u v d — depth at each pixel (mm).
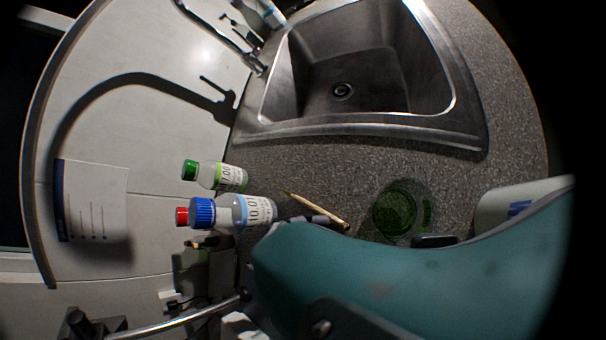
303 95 389
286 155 220
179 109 269
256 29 323
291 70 322
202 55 247
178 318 119
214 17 198
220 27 232
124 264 212
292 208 202
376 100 230
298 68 343
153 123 230
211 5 164
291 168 211
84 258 123
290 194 198
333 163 164
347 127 147
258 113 284
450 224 58
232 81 354
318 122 179
